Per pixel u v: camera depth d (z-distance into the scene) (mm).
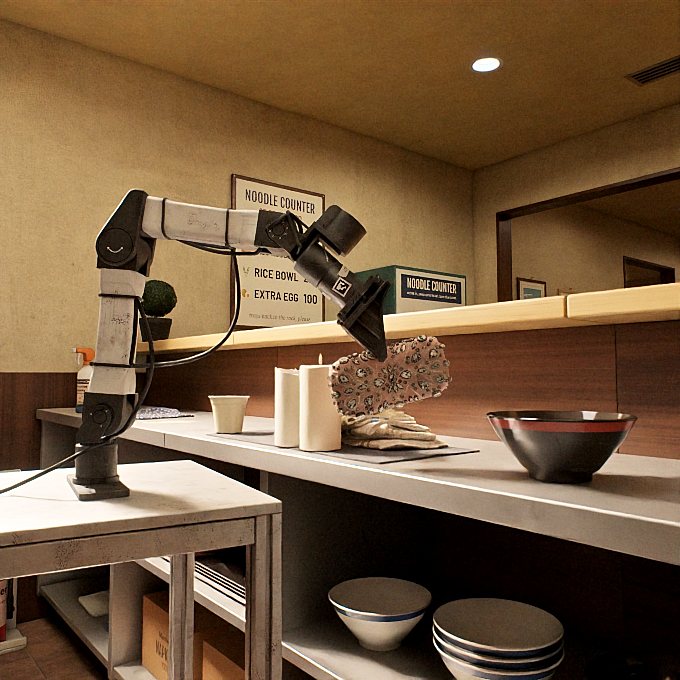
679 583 995
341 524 1268
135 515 773
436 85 3090
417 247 3981
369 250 3715
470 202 4347
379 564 1328
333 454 1045
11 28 2524
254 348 2065
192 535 797
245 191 3168
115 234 942
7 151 2492
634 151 3473
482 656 848
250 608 852
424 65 2890
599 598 1099
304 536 1209
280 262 3282
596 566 1105
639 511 622
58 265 2593
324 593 1232
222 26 2564
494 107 3345
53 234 2587
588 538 640
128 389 964
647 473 861
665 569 1013
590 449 750
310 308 3392
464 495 770
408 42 2689
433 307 3455
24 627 2396
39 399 2521
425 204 4050
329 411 1090
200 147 3038
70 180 2641
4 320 2454
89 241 2678
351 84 3078
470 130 3660
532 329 1229
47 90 2600
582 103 3296
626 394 1075
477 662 847
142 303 2581
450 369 1391
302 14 2480
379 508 1336
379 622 1038
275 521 851
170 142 2939
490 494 739
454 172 4253
